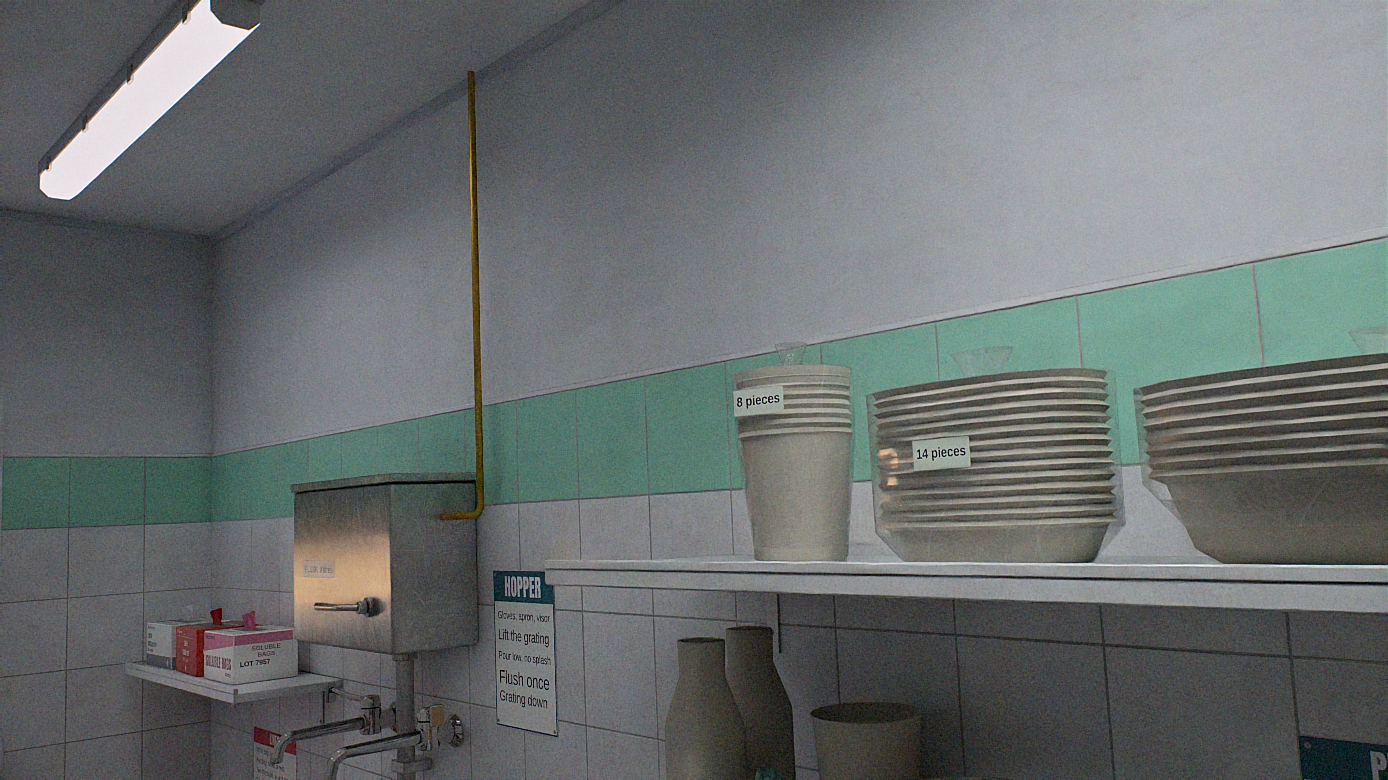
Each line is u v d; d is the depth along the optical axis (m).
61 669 3.132
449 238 2.420
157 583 3.322
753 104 1.727
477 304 2.243
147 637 3.176
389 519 2.148
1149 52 1.253
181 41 1.958
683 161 1.847
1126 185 1.267
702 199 1.808
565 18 2.088
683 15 1.861
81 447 3.233
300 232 3.030
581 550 2.002
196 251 3.509
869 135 1.552
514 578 2.157
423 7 2.024
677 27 1.871
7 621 3.058
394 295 2.603
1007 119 1.387
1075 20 1.323
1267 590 0.824
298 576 2.460
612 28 2.007
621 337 1.953
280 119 2.548
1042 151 1.349
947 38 1.459
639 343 1.915
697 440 1.781
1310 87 1.125
